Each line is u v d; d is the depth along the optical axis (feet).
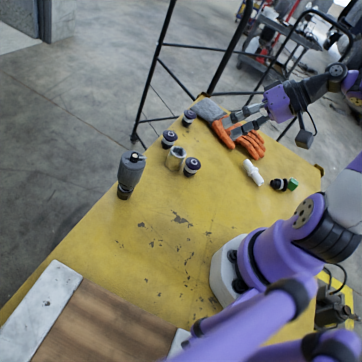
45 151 5.179
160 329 1.050
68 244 1.258
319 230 0.887
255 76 12.383
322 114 12.808
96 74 7.576
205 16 16.741
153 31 11.447
